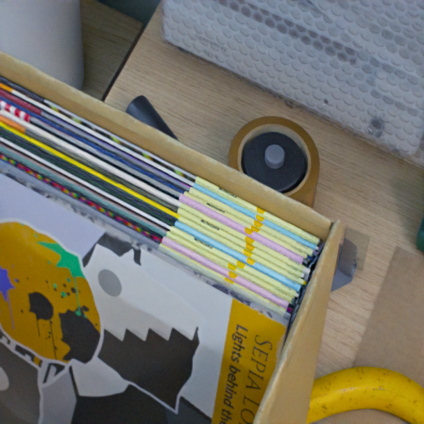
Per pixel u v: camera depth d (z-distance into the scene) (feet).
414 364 3.798
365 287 3.950
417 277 3.969
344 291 3.938
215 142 4.232
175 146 2.824
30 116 2.907
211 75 4.392
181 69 4.400
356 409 3.708
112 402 3.066
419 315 3.893
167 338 2.842
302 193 3.919
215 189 2.826
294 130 4.054
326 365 3.792
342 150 4.241
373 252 4.023
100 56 5.073
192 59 4.428
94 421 3.143
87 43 5.108
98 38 5.125
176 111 4.297
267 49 4.223
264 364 2.733
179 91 4.346
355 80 4.166
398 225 4.085
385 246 4.037
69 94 2.896
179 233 2.758
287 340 2.569
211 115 4.295
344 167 4.202
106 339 2.949
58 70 4.587
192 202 2.799
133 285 2.803
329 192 4.143
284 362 2.531
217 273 2.708
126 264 2.777
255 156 3.986
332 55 4.221
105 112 2.871
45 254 2.892
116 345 2.943
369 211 4.109
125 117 2.855
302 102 4.296
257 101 4.338
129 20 5.187
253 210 2.804
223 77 4.390
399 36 4.074
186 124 4.268
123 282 2.813
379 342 3.835
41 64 4.477
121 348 2.940
